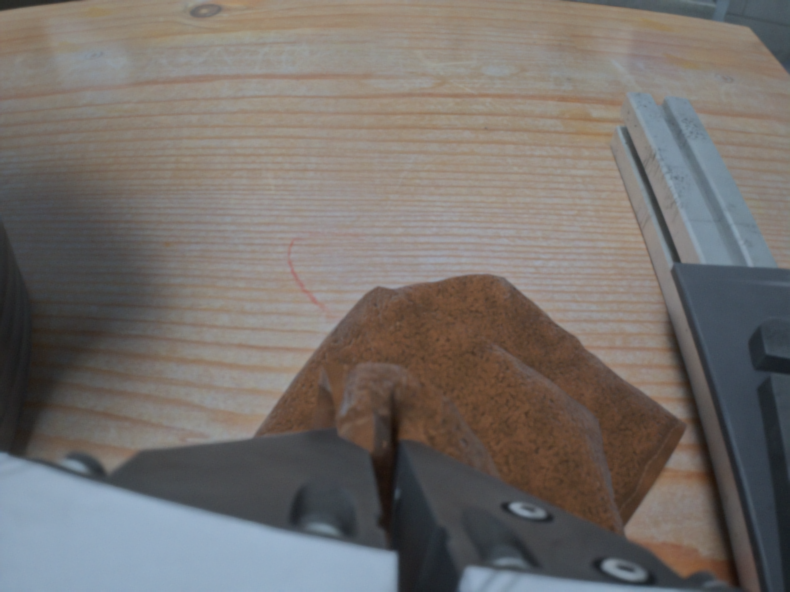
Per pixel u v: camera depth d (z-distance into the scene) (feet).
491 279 0.826
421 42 1.406
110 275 0.909
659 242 0.919
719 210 0.864
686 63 1.414
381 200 1.030
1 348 0.643
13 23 1.539
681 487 0.705
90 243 0.953
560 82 1.307
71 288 0.890
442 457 0.364
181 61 1.340
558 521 0.272
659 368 0.821
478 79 1.299
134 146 1.124
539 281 0.920
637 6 2.349
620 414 0.728
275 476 0.247
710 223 0.827
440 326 0.665
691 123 0.996
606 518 0.562
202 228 0.979
